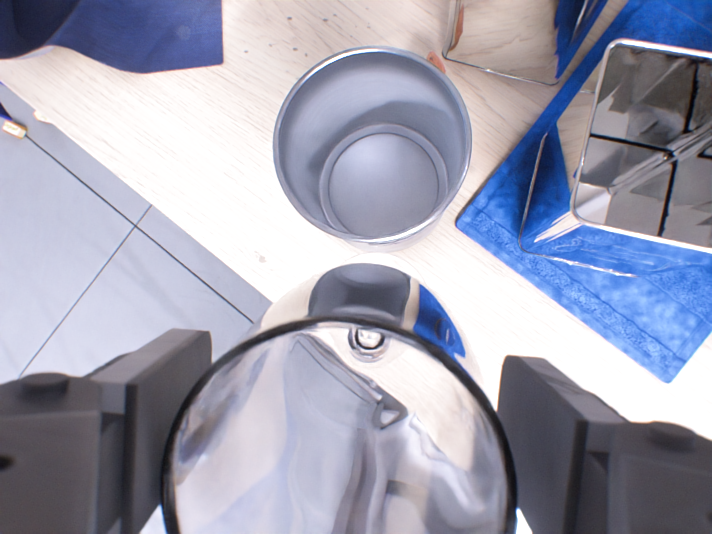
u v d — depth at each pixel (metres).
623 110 0.428
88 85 0.574
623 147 0.488
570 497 0.073
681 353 0.489
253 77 0.554
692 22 0.506
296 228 0.540
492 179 0.517
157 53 0.565
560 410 0.078
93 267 1.412
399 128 0.533
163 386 0.083
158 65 0.564
